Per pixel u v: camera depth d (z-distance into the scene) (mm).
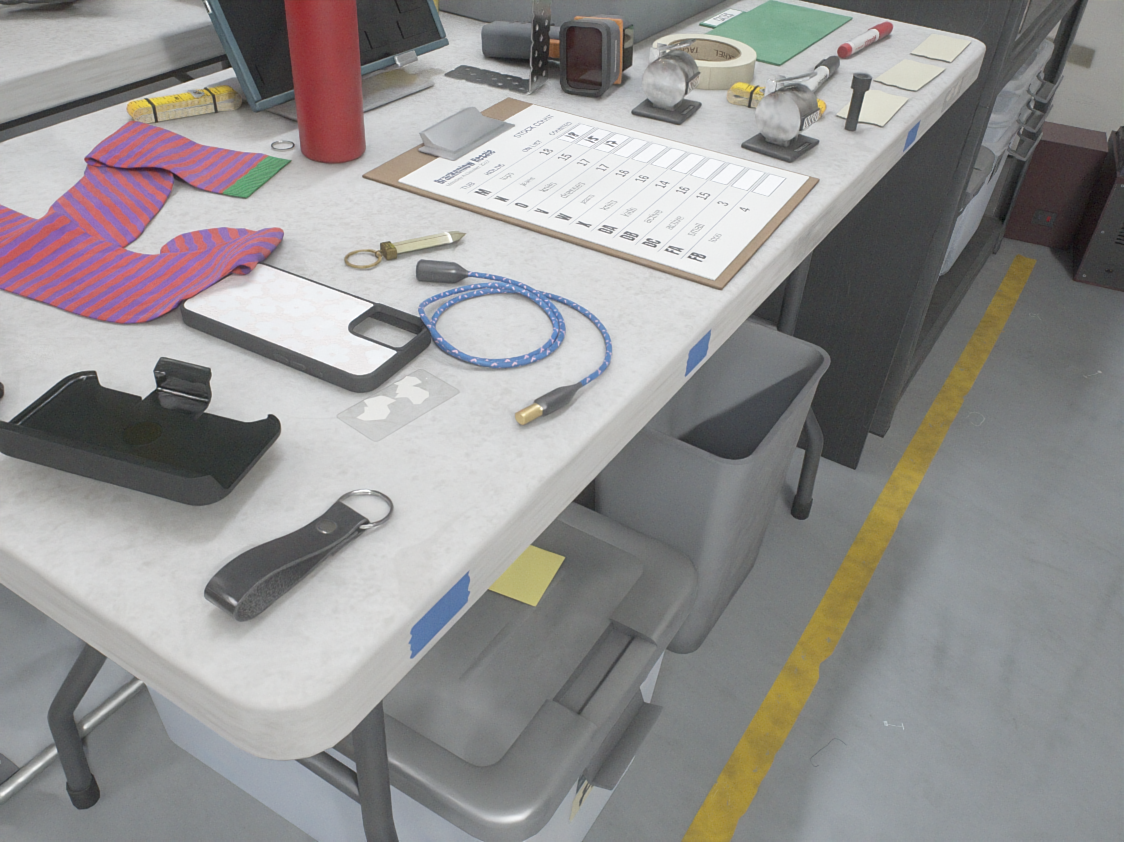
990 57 1361
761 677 1354
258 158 829
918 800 1219
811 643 1406
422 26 995
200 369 541
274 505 504
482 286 679
